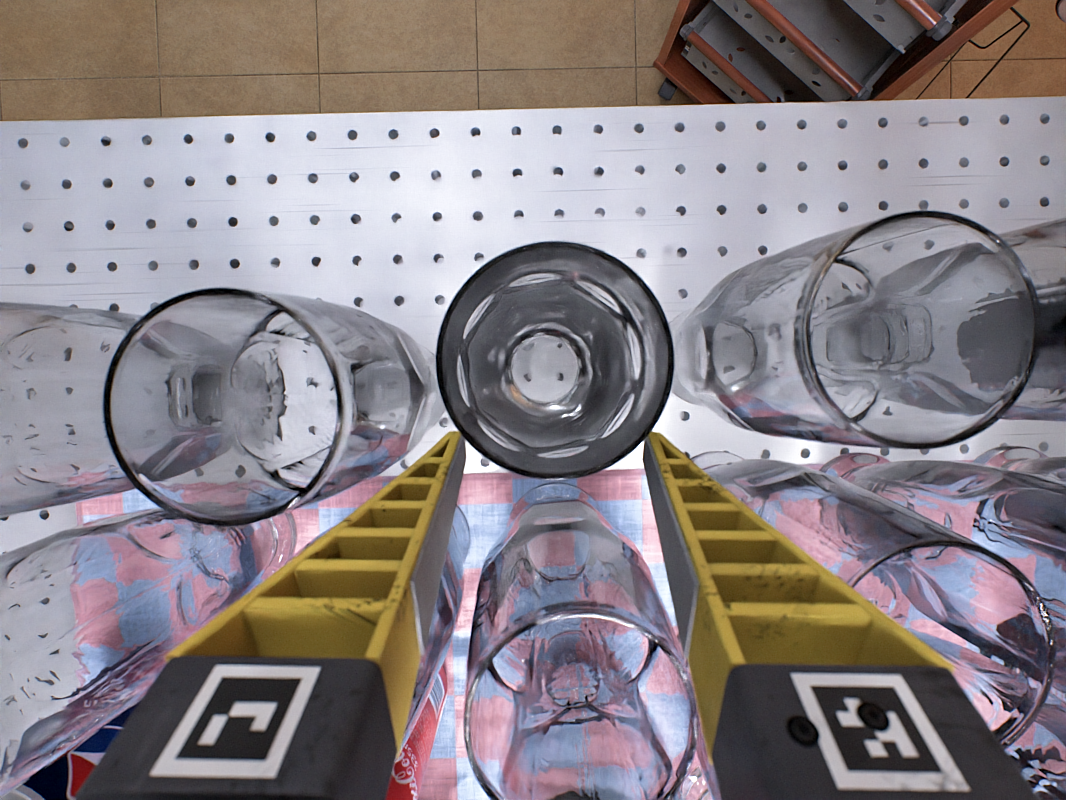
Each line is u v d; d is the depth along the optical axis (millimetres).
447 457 168
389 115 350
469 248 353
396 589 115
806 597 122
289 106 1212
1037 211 355
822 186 353
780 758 83
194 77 1209
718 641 104
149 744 86
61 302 352
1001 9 614
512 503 357
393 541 133
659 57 1109
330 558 133
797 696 92
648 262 354
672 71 1125
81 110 1209
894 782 80
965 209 354
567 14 1210
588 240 353
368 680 96
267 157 350
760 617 109
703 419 358
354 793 86
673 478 156
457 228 352
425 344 355
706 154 352
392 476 356
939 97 1221
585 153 351
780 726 88
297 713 90
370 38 1208
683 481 155
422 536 132
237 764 83
